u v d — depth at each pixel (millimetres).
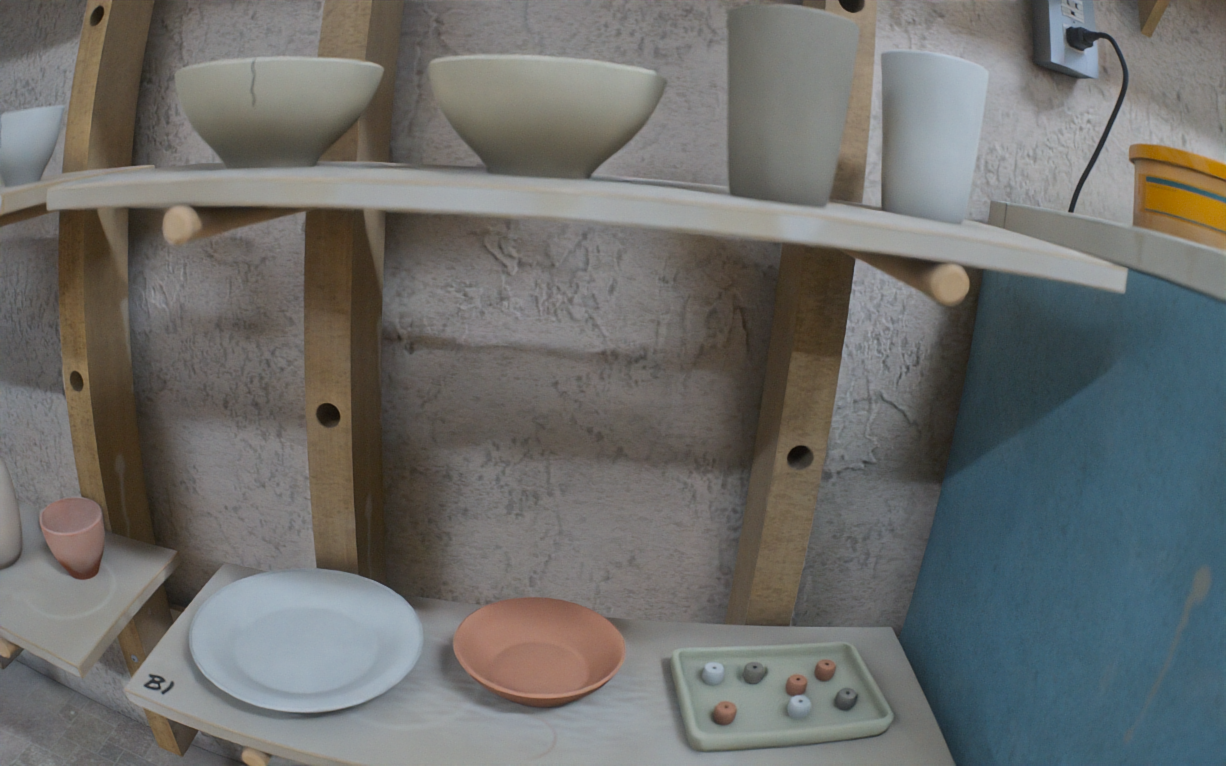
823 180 432
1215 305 340
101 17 586
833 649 644
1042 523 555
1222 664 277
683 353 767
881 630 697
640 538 820
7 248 747
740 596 748
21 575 562
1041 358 589
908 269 413
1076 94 684
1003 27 671
